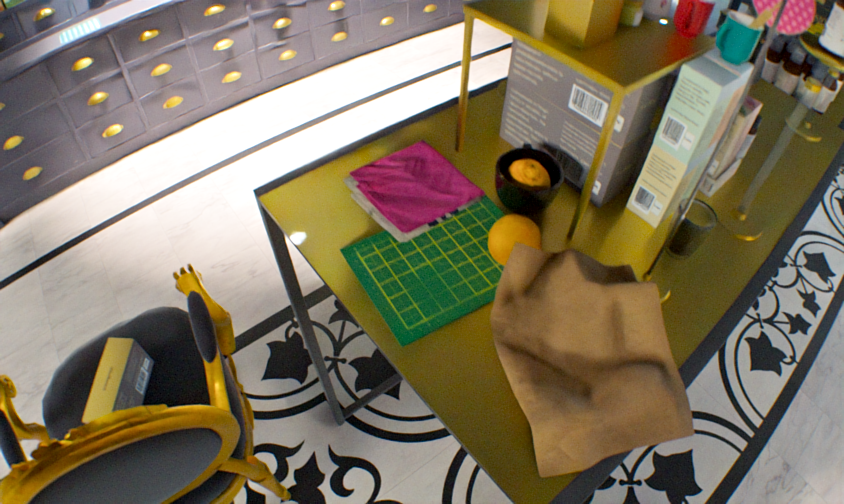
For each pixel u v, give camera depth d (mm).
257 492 1436
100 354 1186
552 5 533
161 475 808
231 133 2594
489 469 492
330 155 809
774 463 1434
